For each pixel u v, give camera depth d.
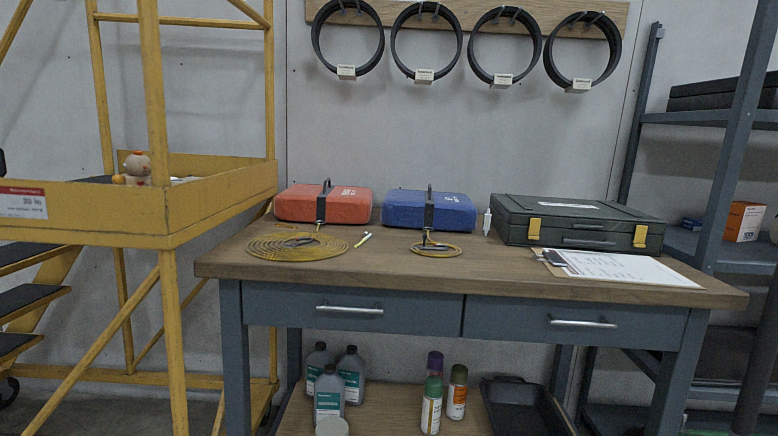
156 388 1.747
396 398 1.562
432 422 1.368
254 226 1.156
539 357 1.677
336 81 1.432
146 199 0.745
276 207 1.208
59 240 0.770
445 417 1.474
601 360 1.676
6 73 1.446
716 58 1.392
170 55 1.422
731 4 1.351
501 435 1.398
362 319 0.924
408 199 1.253
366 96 1.443
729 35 1.374
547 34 1.368
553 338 0.926
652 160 1.478
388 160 1.495
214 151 1.499
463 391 1.433
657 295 0.854
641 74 1.408
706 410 1.723
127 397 1.752
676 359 0.947
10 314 1.276
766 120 0.991
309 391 1.525
